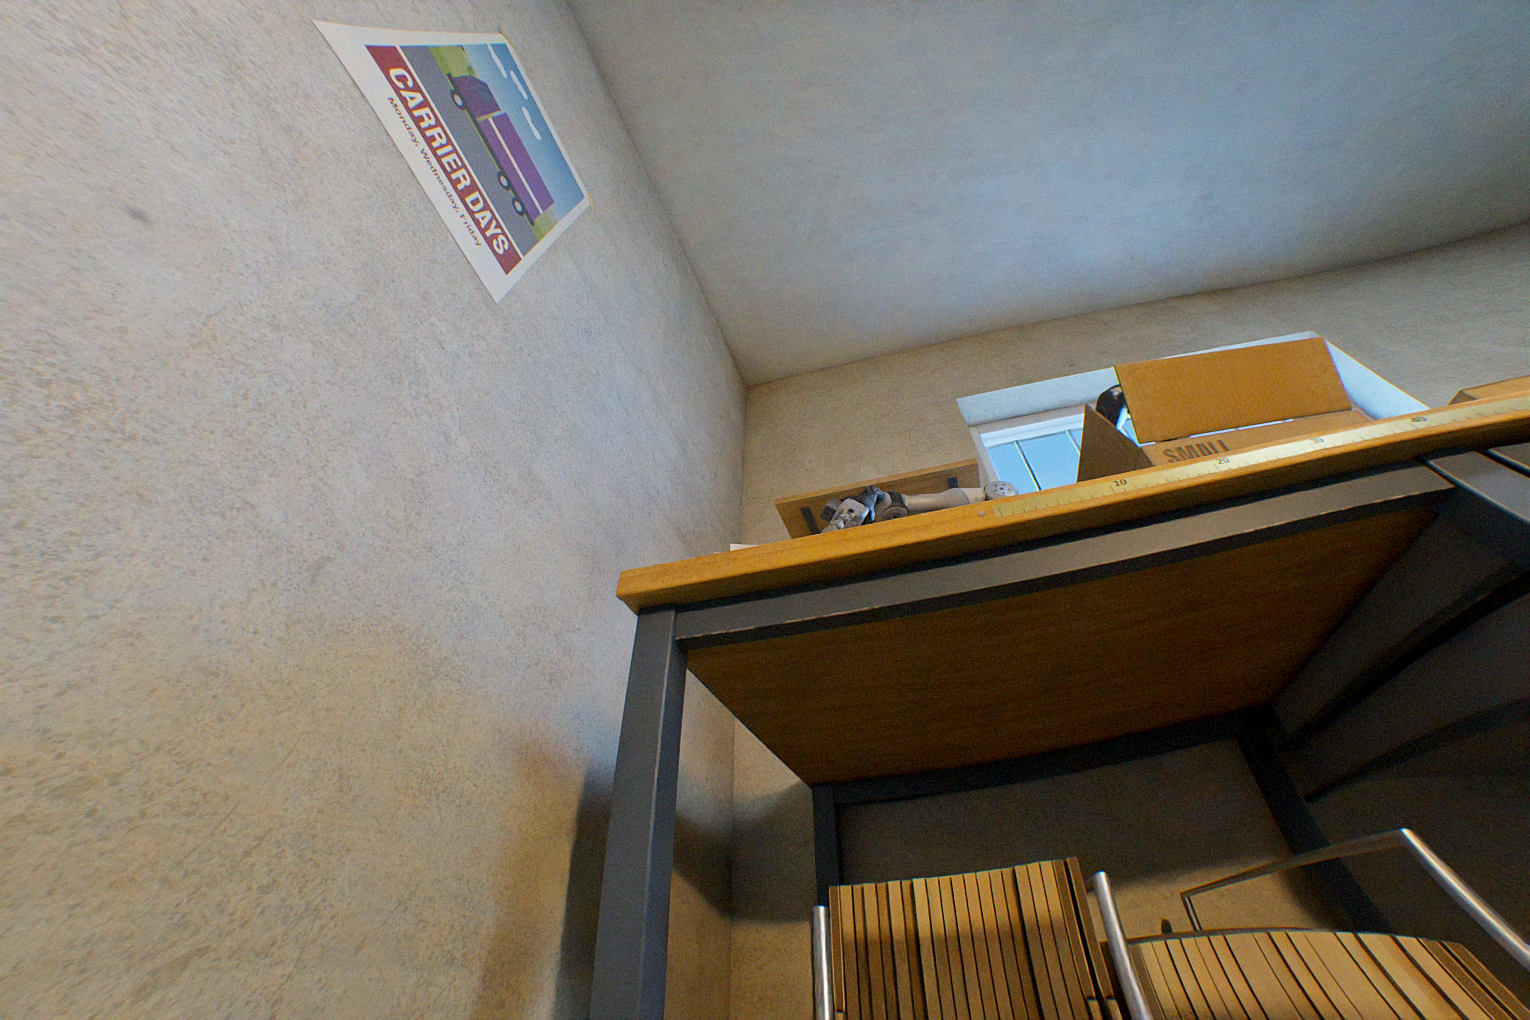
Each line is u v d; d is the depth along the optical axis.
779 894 0.959
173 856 0.272
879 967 0.349
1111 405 0.941
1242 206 1.597
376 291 0.540
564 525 0.817
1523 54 1.331
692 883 0.863
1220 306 1.764
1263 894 0.724
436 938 0.407
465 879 0.462
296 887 0.322
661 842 0.428
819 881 0.910
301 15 0.480
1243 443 0.601
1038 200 1.650
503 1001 0.442
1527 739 0.537
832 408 1.952
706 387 1.680
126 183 0.323
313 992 0.314
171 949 0.265
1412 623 0.520
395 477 0.533
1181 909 0.745
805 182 1.637
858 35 1.309
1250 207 1.597
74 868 0.244
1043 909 0.345
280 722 0.352
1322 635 0.698
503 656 0.625
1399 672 0.547
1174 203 1.614
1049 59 1.328
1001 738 0.898
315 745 0.373
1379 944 0.292
